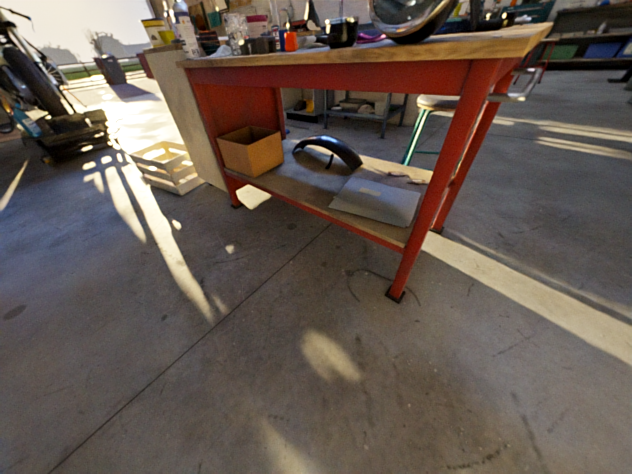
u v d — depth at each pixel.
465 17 4.187
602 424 0.572
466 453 0.554
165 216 1.486
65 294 1.052
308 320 0.851
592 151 1.651
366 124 2.595
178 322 0.892
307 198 0.956
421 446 0.570
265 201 1.519
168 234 1.334
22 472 0.598
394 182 0.994
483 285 0.899
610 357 0.679
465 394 0.642
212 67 0.860
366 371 0.707
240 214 1.428
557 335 0.737
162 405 0.685
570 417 0.587
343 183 1.026
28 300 1.044
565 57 3.834
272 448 0.591
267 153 1.147
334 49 0.529
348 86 0.552
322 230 1.240
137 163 1.741
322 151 1.334
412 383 0.672
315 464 0.562
